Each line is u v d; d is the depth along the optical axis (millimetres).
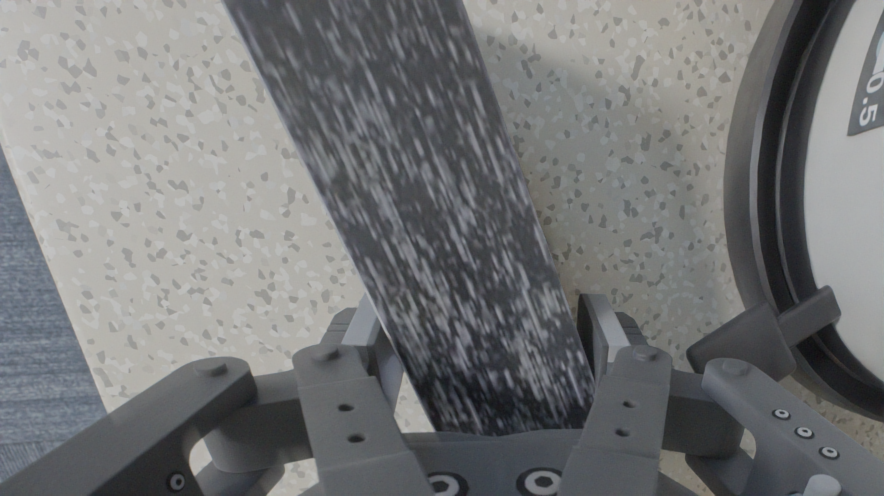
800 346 189
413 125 105
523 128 167
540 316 123
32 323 908
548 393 130
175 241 162
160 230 160
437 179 109
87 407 970
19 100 144
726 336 163
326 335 123
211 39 146
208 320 171
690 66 169
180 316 169
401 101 103
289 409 102
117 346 169
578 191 177
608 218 182
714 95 174
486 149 109
